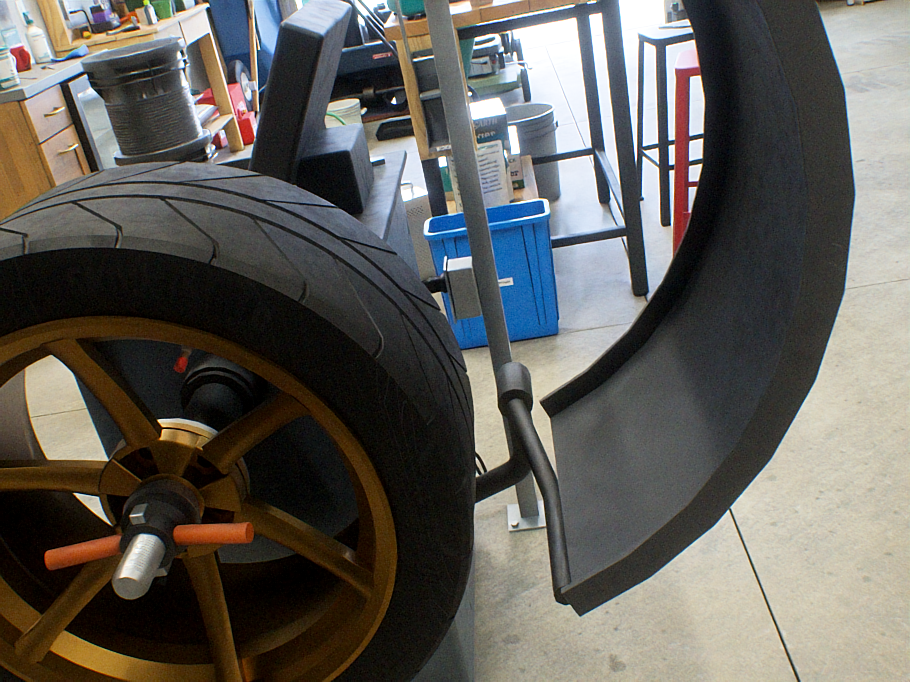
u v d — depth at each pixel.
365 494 1.044
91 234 0.899
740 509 2.011
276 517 1.113
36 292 0.913
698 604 1.788
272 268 0.916
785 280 0.915
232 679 1.158
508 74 5.856
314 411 0.966
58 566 1.046
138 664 1.185
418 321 1.066
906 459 2.055
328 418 0.964
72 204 0.982
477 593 1.933
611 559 0.989
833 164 0.750
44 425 3.034
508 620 1.847
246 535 1.019
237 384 1.300
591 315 2.989
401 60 2.714
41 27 4.854
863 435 2.161
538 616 1.841
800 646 1.653
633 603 1.823
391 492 1.007
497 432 2.473
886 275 2.848
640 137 3.739
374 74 6.173
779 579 1.806
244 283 0.905
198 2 6.981
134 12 5.467
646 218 3.661
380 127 5.831
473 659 1.716
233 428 1.052
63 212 0.964
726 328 1.046
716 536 1.950
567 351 2.803
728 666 1.644
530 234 2.745
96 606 1.238
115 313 0.922
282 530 1.111
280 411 0.993
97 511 2.502
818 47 0.711
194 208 0.974
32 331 0.929
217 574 1.158
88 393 1.385
